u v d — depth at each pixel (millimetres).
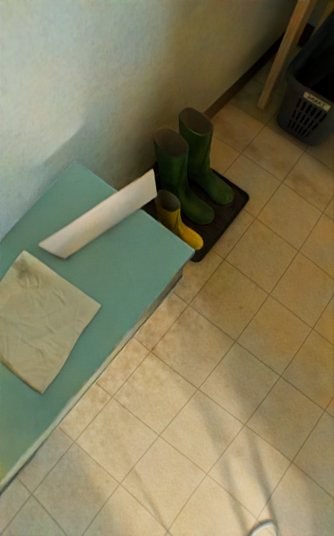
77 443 824
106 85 506
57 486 794
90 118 536
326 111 863
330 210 1011
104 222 481
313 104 874
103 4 385
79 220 416
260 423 834
